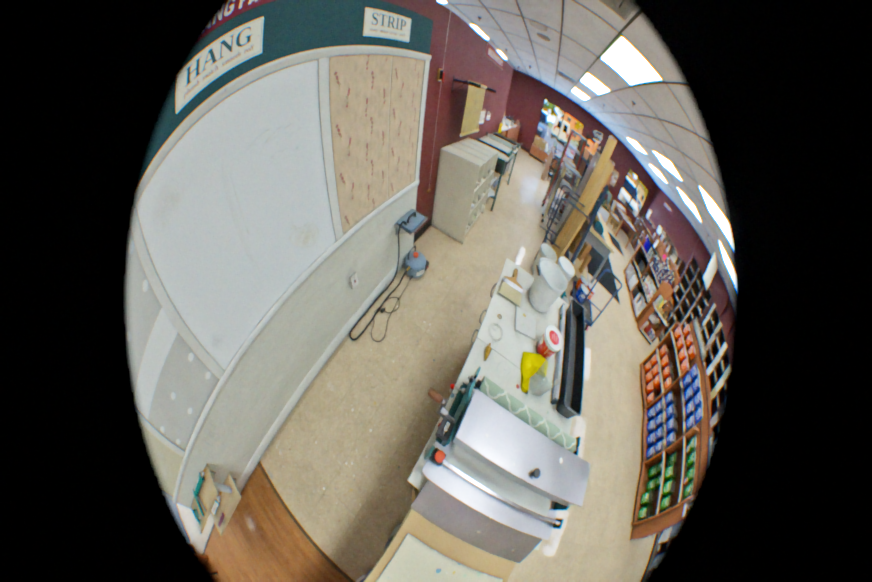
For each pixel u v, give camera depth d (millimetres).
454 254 2727
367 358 1805
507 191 4250
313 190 963
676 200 1998
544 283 1023
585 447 1470
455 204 2590
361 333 1912
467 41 1517
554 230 3406
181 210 237
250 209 629
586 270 2866
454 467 586
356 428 1459
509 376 916
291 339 1209
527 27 1510
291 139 683
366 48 711
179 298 311
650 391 1602
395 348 1904
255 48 229
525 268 2821
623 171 4799
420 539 533
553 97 5389
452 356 1940
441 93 1716
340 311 1679
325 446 1319
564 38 1166
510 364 951
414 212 1960
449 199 2600
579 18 542
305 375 1480
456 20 1177
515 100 6487
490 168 2705
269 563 505
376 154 1297
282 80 461
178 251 269
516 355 983
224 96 230
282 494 972
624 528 701
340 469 1251
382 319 2050
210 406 540
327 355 1689
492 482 595
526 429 545
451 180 2427
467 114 2047
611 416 1645
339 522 1010
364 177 1302
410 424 1554
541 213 4007
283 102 534
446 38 1264
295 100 585
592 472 1298
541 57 2559
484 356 960
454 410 802
